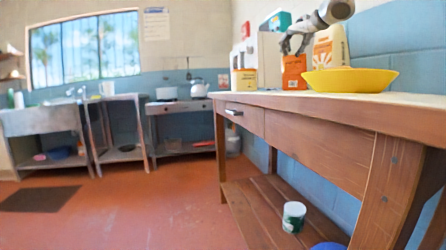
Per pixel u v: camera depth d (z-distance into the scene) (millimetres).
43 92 1882
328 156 237
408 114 101
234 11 2130
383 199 145
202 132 2533
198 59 2328
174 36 2190
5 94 1700
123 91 2174
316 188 978
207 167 2002
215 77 2425
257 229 792
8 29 1529
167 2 2075
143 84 2222
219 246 912
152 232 1017
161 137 2410
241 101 502
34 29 1708
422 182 116
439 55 325
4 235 722
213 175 1801
